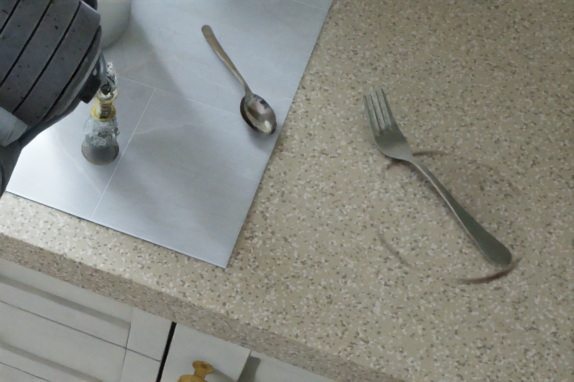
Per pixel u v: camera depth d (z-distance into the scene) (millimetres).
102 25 777
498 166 757
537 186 748
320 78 797
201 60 802
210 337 796
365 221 728
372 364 668
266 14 830
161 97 780
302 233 720
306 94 788
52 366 983
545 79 803
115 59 799
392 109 783
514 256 716
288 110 778
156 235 714
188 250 708
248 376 844
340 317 686
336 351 672
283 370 810
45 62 459
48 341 948
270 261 707
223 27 821
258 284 697
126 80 788
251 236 718
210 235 716
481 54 815
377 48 815
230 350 801
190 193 734
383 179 748
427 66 807
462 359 672
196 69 796
